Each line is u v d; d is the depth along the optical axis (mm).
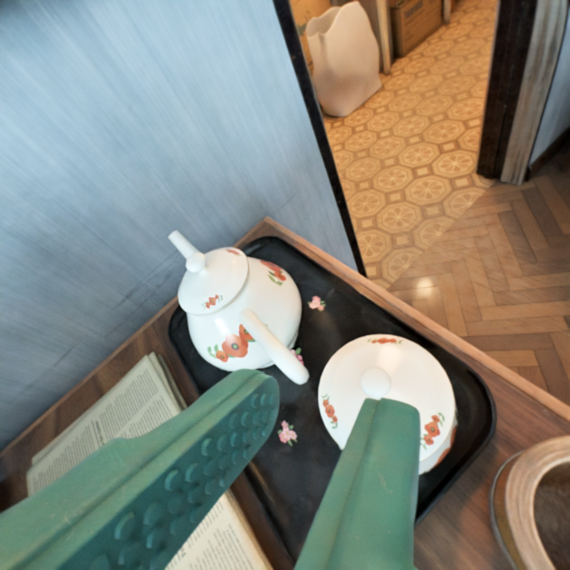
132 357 445
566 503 191
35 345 426
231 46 379
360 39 1794
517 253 1060
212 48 368
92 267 418
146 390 372
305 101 476
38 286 391
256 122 448
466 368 255
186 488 51
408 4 1966
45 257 379
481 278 1060
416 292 1128
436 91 1784
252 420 69
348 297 352
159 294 502
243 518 262
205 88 386
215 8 350
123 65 329
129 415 360
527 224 1104
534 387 242
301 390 314
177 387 377
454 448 238
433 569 208
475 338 961
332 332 337
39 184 339
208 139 421
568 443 147
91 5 293
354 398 205
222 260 280
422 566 211
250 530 255
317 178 573
